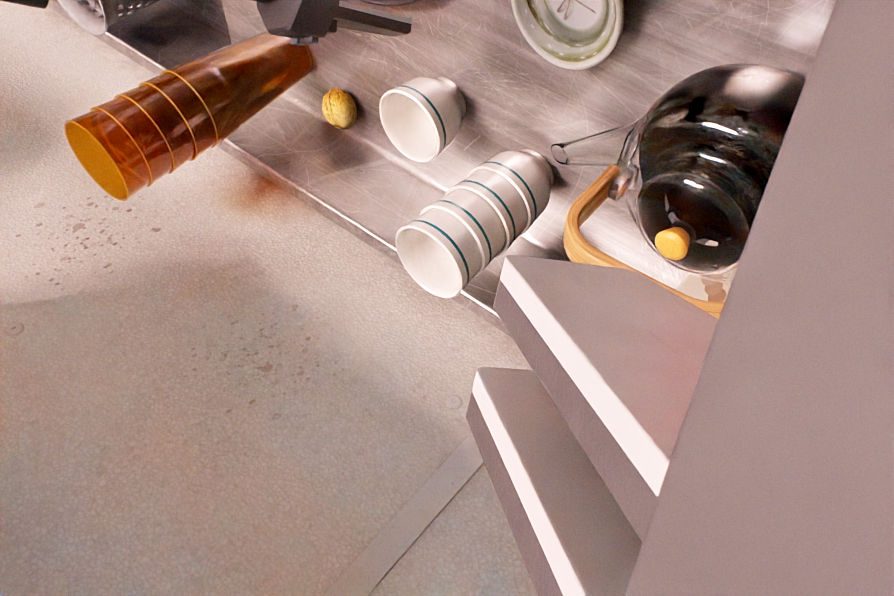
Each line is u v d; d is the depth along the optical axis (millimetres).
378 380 725
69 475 660
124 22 1031
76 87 996
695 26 547
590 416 71
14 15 1092
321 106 905
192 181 892
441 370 733
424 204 829
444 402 711
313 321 767
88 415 696
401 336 758
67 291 785
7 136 932
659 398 69
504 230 671
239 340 751
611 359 75
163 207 864
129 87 1000
